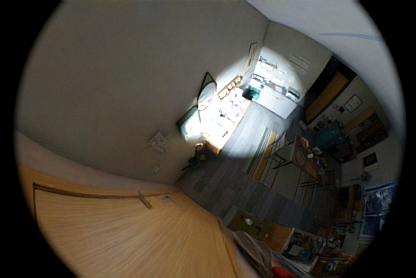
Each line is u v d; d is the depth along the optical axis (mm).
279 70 2201
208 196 1763
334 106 1502
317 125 2274
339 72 1228
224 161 2149
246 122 2700
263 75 2652
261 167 2061
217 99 1415
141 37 280
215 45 726
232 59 1142
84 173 246
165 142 887
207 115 1486
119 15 137
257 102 3108
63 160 149
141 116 551
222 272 230
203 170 2041
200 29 495
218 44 746
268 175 1956
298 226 1201
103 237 110
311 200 1479
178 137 1102
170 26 343
